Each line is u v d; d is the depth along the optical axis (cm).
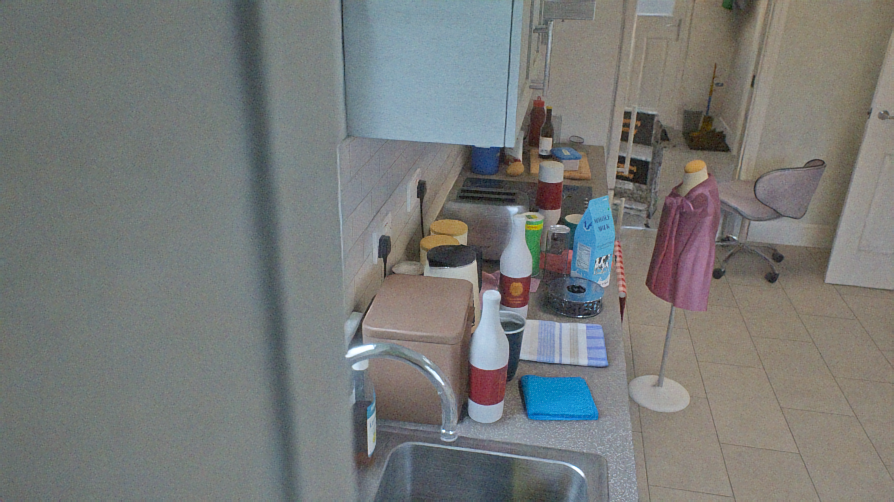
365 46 133.1
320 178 28.0
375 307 143.7
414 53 132.1
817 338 356.7
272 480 28.1
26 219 13.9
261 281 25.2
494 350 137.0
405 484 140.8
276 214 24.3
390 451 135.7
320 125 27.5
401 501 141.4
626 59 324.5
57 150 14.5
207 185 20.7
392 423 143.7
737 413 298.6
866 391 315.8
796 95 429.2
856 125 430.3
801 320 373.2
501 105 133.1
